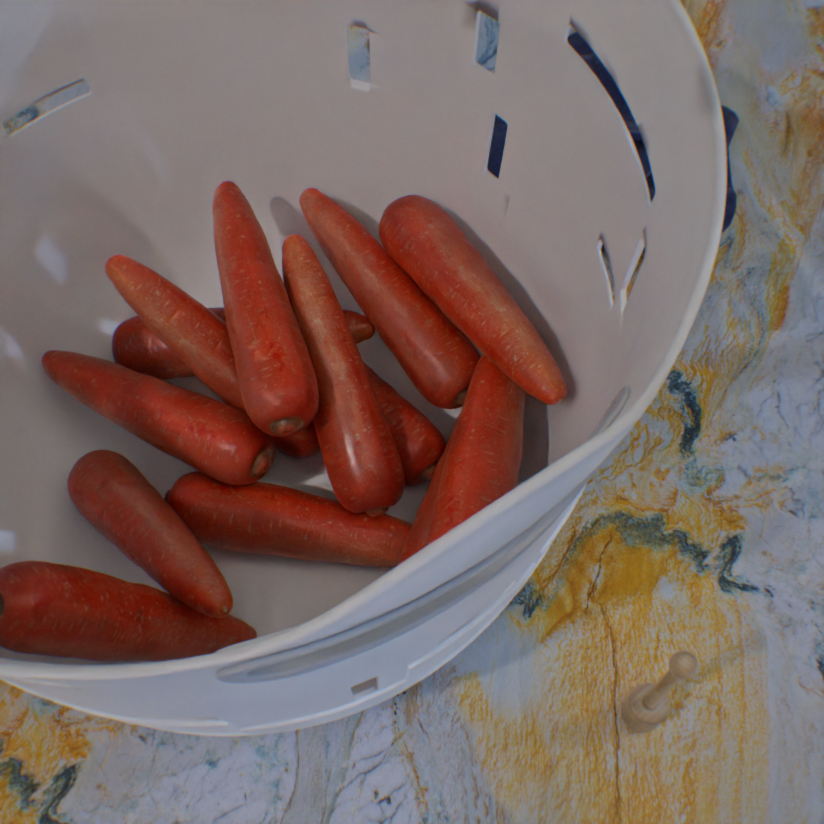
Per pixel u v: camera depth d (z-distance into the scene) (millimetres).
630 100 400
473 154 539
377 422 537
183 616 493
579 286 497
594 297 477
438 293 537
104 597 454
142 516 516
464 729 532
